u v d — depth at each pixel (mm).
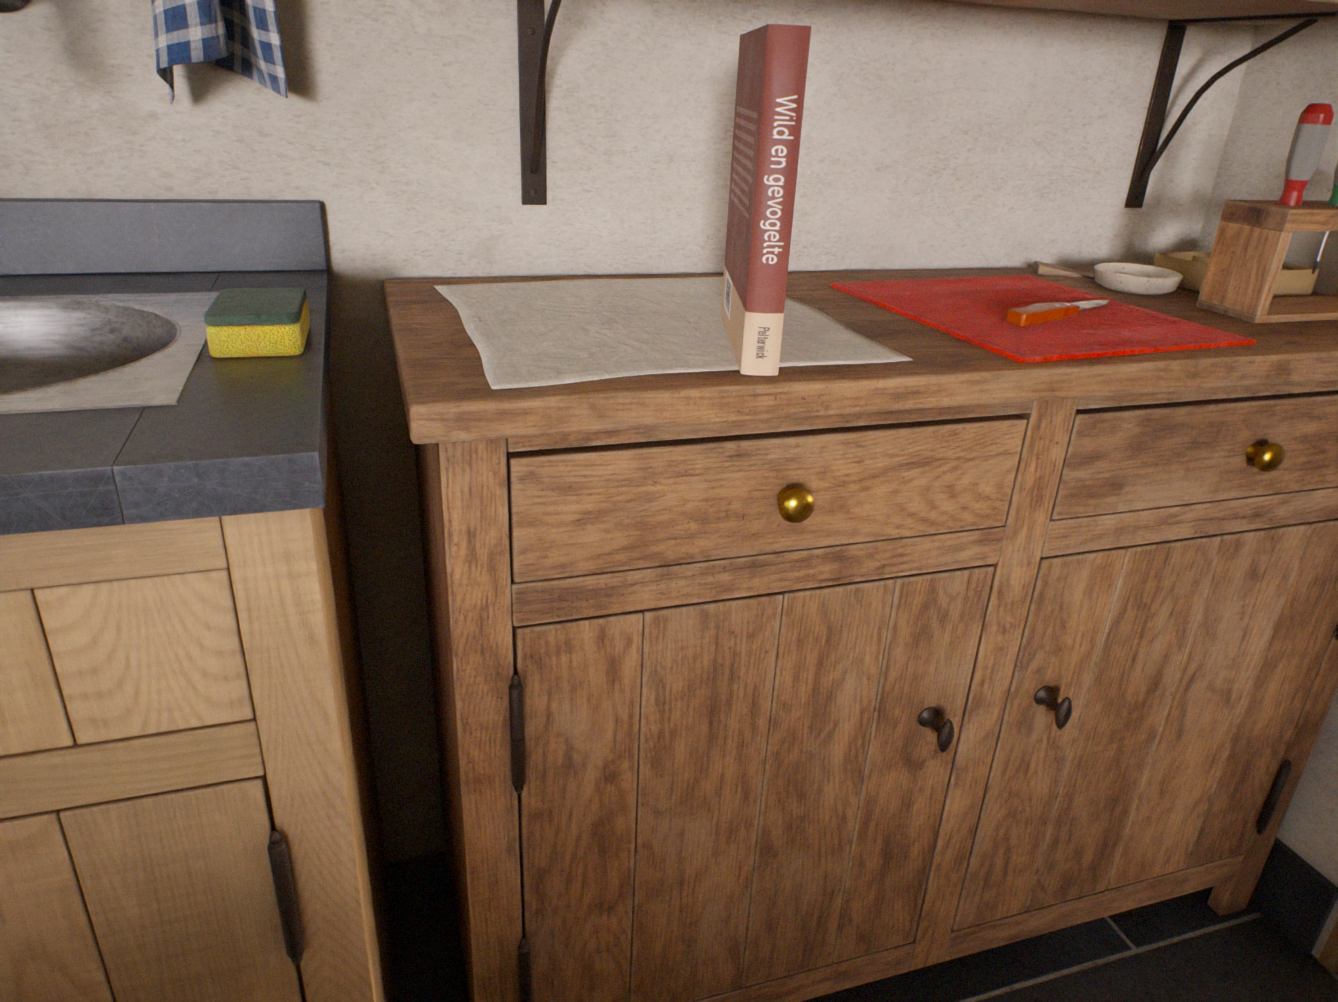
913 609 892
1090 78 1186
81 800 591
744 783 918
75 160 888
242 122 917
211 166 924
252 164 935
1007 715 1000
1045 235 1262
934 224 1202
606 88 1010
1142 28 1179
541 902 898
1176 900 1352
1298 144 959
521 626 767
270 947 687
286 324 683
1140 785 1134
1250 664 1099
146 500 506
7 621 533
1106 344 861
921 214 1191
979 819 1062
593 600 773
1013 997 1195
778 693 882
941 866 1074
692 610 810
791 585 833
